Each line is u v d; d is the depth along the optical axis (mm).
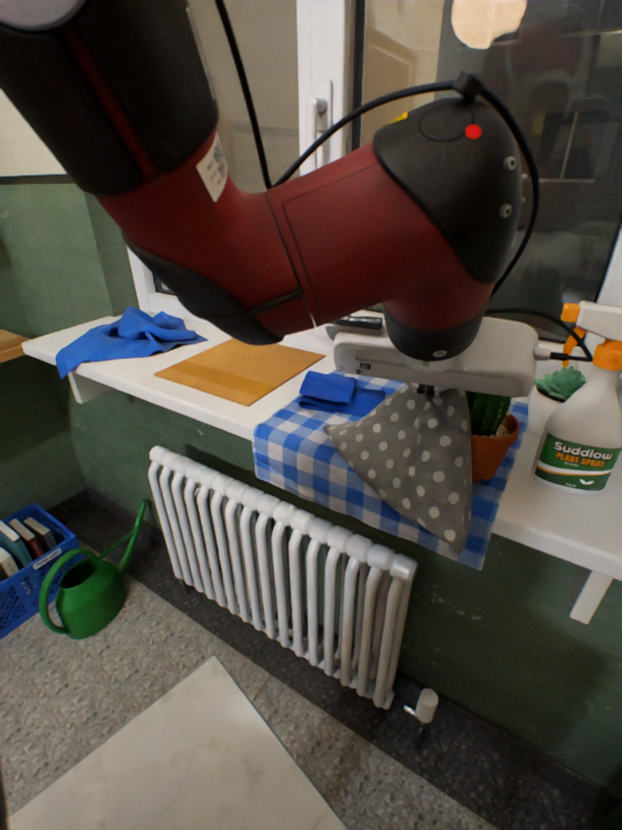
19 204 1167
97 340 961
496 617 864
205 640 1321
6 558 1353
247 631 1347
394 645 958
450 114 203
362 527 969
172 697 387
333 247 215
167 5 141
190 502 1046
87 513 1823
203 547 1136
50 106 143
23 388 1500
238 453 1108
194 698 386
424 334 310
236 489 964
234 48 200
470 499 449
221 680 400
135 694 1182
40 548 1436
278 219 216
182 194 177
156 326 1028
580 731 874
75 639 1319
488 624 885
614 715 806
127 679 1218
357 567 817
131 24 134
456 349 335
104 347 904
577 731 879
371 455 526
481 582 845
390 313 315
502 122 204
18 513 1549
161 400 754
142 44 138
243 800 321
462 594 888
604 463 472
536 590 780
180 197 178
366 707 1148
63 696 1177
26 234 1215
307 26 651
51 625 1230
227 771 337
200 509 1025
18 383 1481
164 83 149
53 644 1310
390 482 495
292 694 1180
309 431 633
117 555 1620
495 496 499
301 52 673
